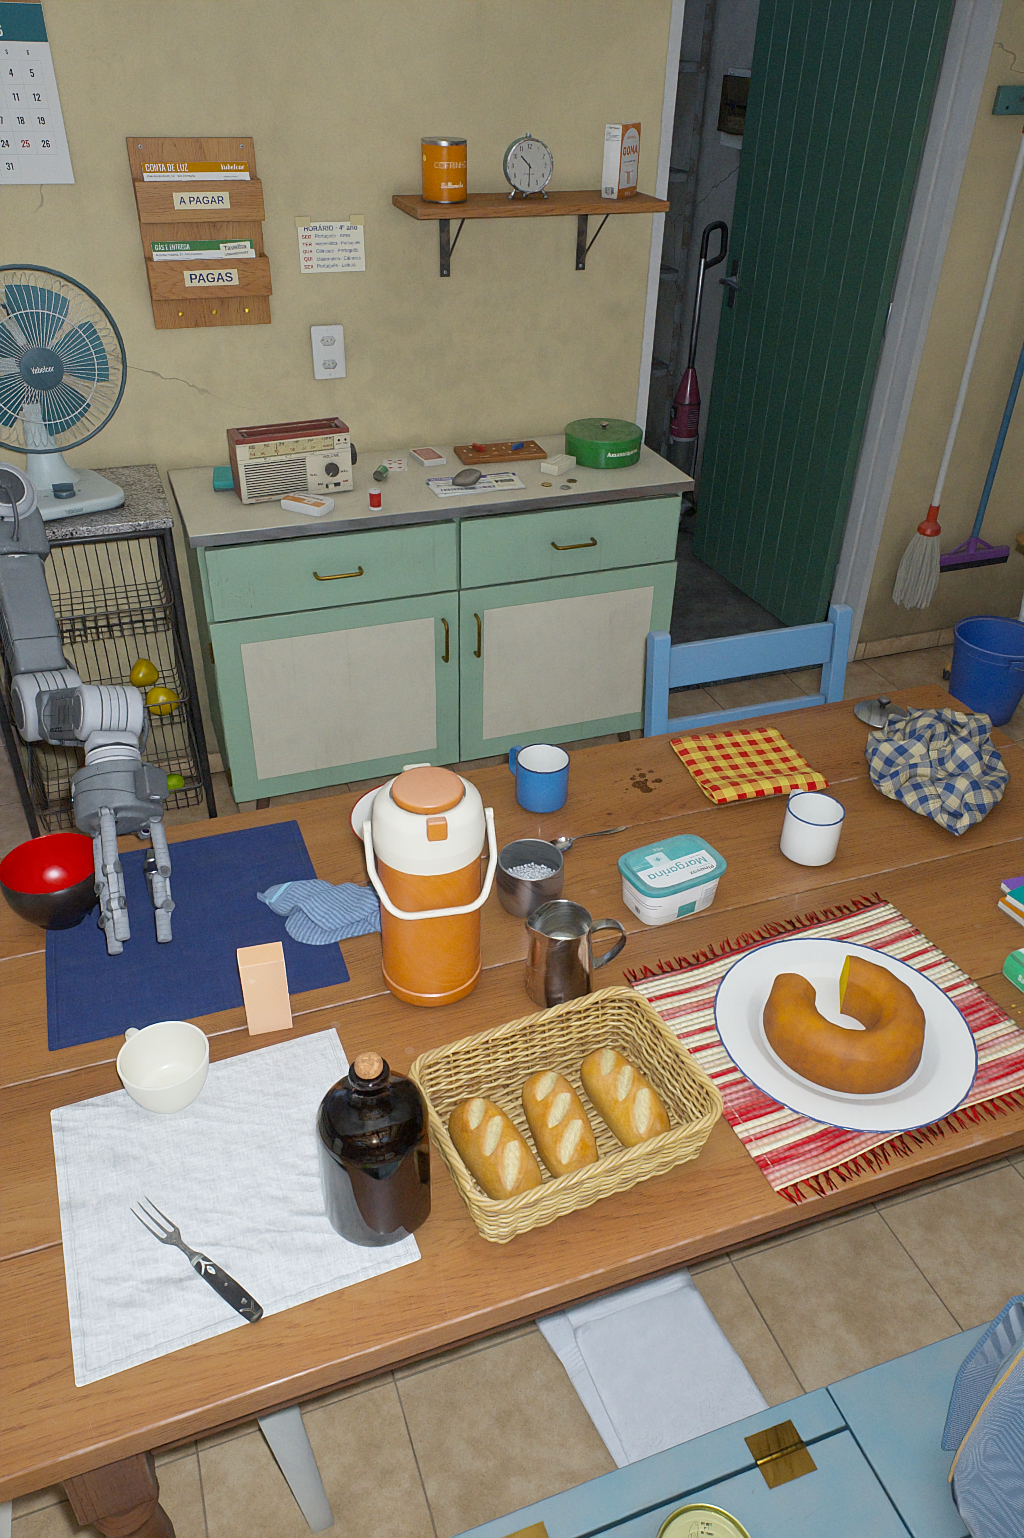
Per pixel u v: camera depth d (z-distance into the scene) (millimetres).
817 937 1466
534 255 2643
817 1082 1253
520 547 2583
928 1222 1996
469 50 2370
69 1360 996
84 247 2317
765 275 3641
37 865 1483
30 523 1673
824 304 3402
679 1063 1202
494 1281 1065
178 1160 1165
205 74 2232
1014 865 1607
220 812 2945
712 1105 1143
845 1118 1207
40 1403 966
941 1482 1220
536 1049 1250
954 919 1508
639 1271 1102
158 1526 1138
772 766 1787
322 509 2391
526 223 2598
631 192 2533
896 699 1990
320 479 2478
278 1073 1262
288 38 2248
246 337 2518
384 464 2600
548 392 2838
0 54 2104
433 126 2422
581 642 2787
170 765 3025
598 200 2471
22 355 2154
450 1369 1761
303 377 2608
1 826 2874
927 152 2977
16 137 2178
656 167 2633
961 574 3681
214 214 2308
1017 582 3792
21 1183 1141
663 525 2688
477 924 1328
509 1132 1136
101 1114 1211
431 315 2634
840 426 3440
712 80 4216
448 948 1301
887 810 1711
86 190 2266
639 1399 1710
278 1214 1117
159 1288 1051
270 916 1478
